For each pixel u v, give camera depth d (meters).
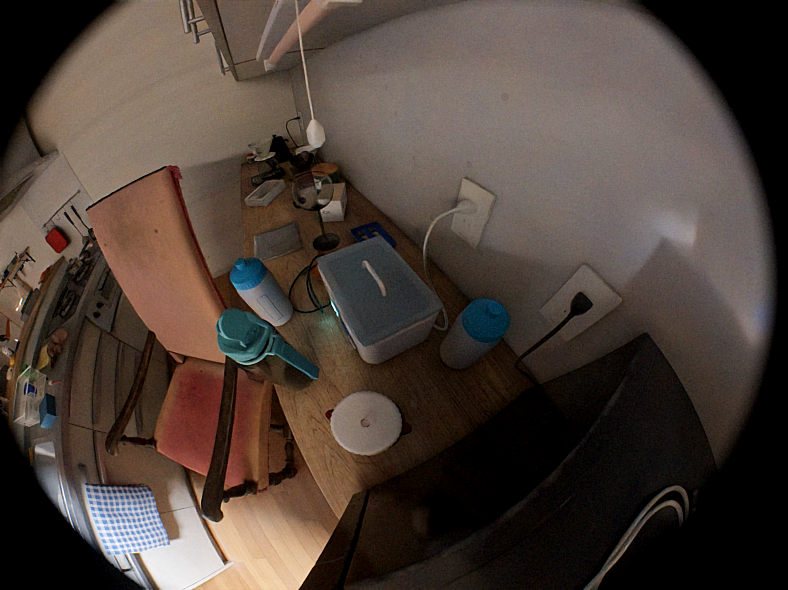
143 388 0.795
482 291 0.425
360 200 0.753
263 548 0.500
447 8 0.138
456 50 0.189
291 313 0.457
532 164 0.215
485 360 0.391
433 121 0.319
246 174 1.036
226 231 1.490
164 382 1.006
